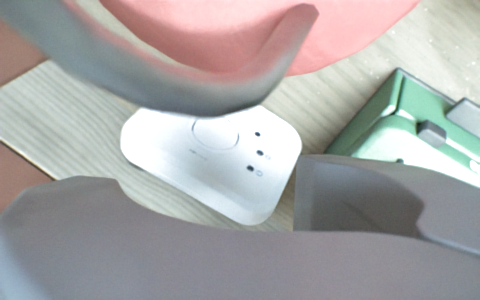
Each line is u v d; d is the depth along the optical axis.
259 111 0.301
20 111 0.334
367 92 0.266
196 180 0.244
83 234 0.058
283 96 0.296
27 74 0.357
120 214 0.065
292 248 0.054
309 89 0.283
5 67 0.345
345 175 0.102
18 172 0.303
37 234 0.058
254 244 0.055
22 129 0.327
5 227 0.063
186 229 0.059
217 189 0.243
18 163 0.306
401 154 0.209
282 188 0.266
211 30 0.077
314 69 0.090
